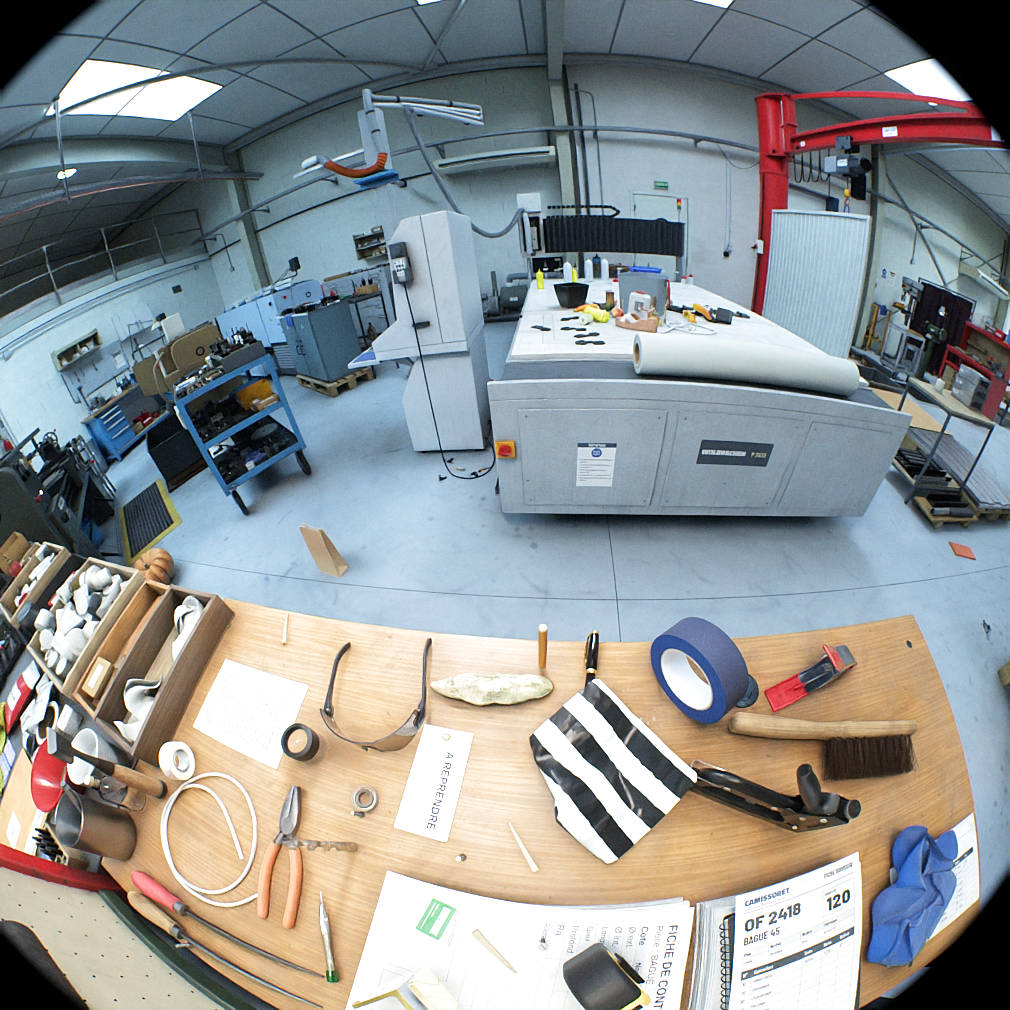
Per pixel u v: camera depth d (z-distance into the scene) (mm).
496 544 1778
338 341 3538
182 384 1966
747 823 231
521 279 5158
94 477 2498
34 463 2698
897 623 327
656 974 124
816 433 1128
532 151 3544
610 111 3098
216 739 365
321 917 201
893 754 194
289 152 4005
